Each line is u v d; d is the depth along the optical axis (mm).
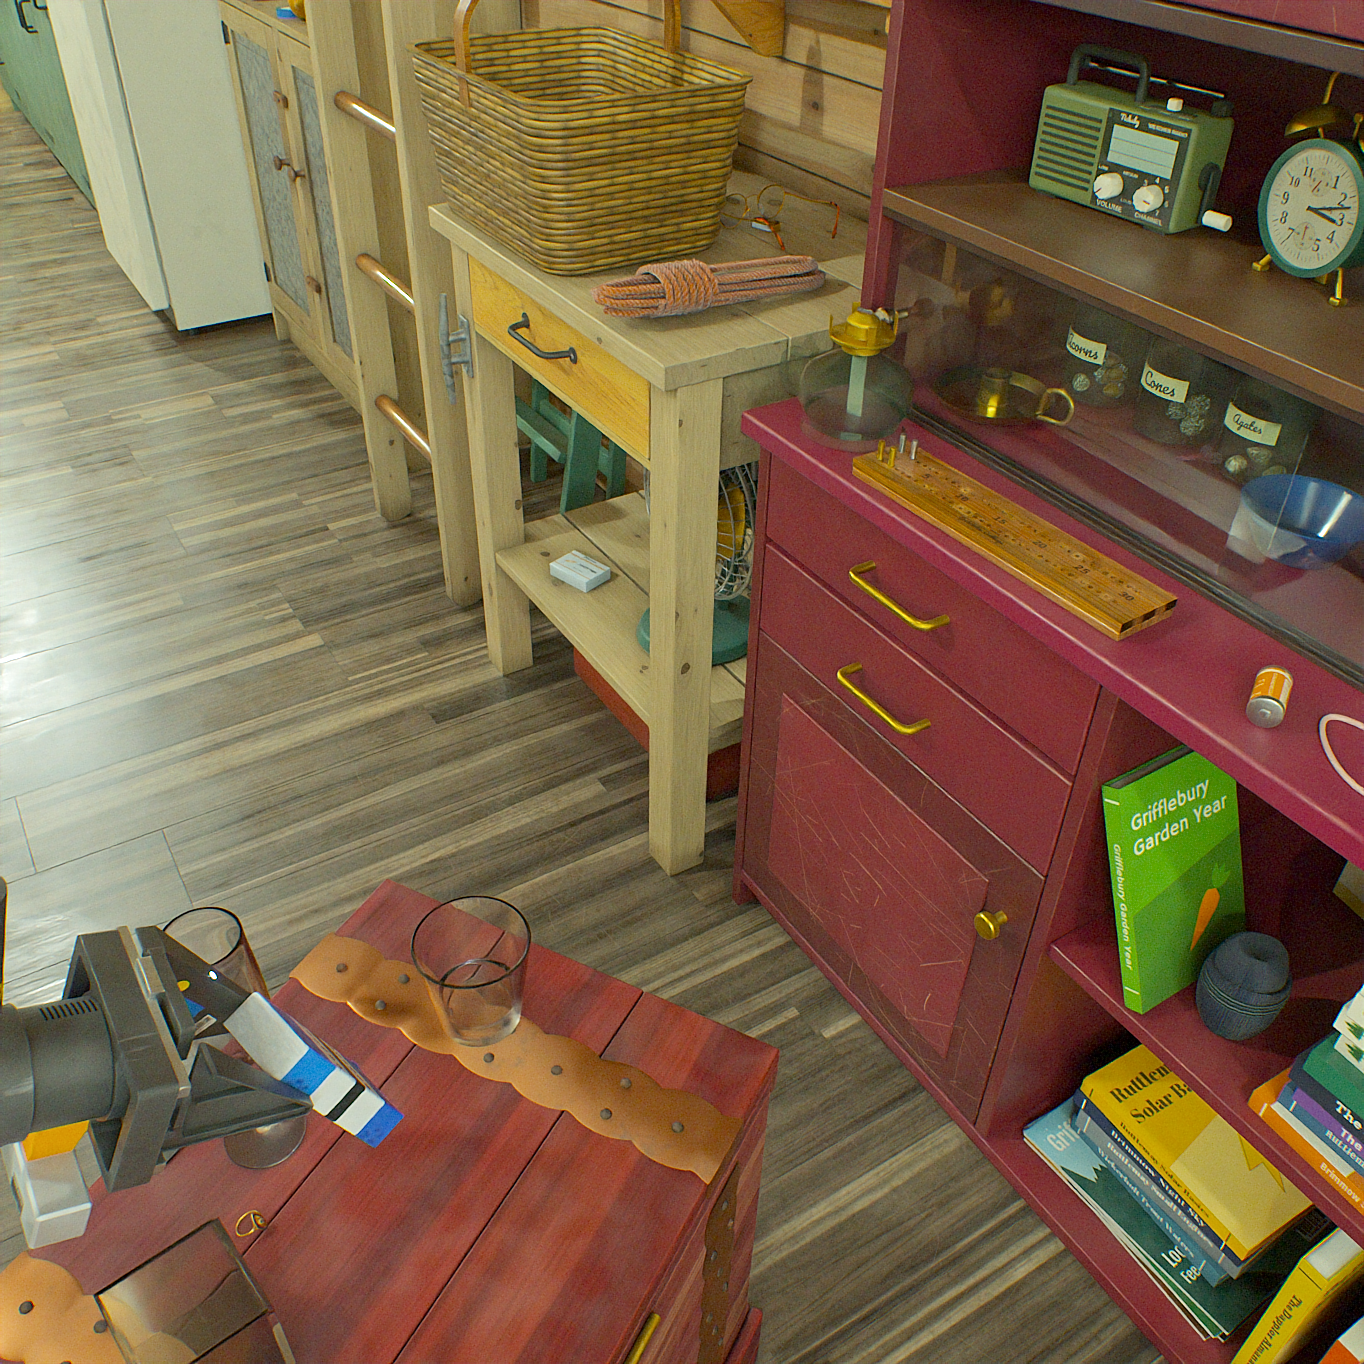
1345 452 1201
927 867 1316
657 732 1682
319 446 2858
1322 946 1197
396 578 2424
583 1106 919
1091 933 1206
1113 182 1130
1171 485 1206
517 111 1390
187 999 630
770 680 1486
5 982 1631
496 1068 943
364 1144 891
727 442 1450
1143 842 1083
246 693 2130
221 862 1814
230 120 3101
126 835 1853
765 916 1754
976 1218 1399
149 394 3065
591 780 1973
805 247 1618
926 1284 1338
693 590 1521
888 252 1272
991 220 1150
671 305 1371
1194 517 1157
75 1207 563
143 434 2892
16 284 3657
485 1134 900
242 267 3312
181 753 2003
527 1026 975
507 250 1587
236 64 2874
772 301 1462
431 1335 784
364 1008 985
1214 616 1026
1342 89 1091
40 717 2067
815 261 1478
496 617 2113
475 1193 863
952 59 1185
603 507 2152
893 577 1213
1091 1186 1331
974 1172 1445
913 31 1145
